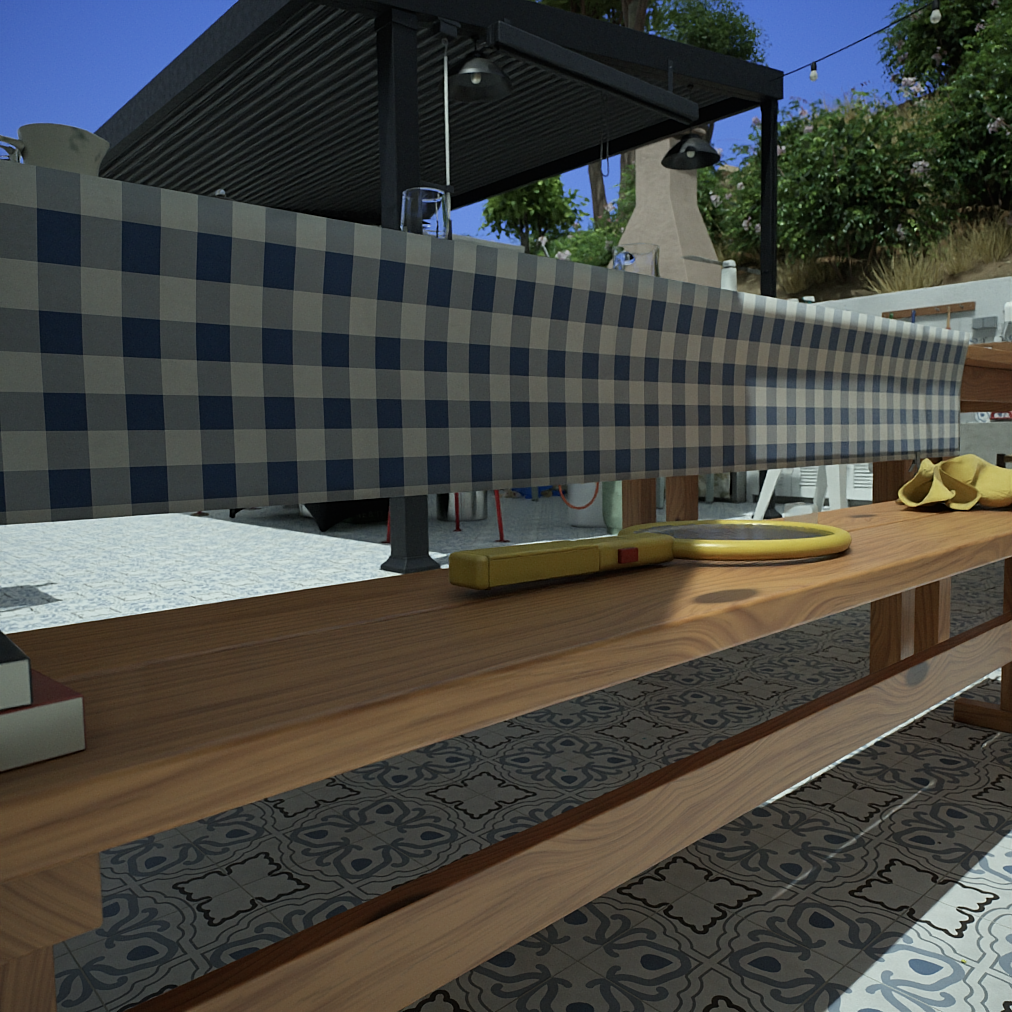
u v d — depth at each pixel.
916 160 7.623
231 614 0.568
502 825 1.233
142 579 3.500
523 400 0.976
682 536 0.851
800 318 1.350
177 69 4.047
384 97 3.452
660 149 7.763
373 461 0.843
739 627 0.576
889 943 0.934
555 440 1.013
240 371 0.748
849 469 6.134
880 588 0.724
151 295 0.690
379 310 0.835
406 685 0.399
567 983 0.875
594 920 0.988
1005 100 7.474
